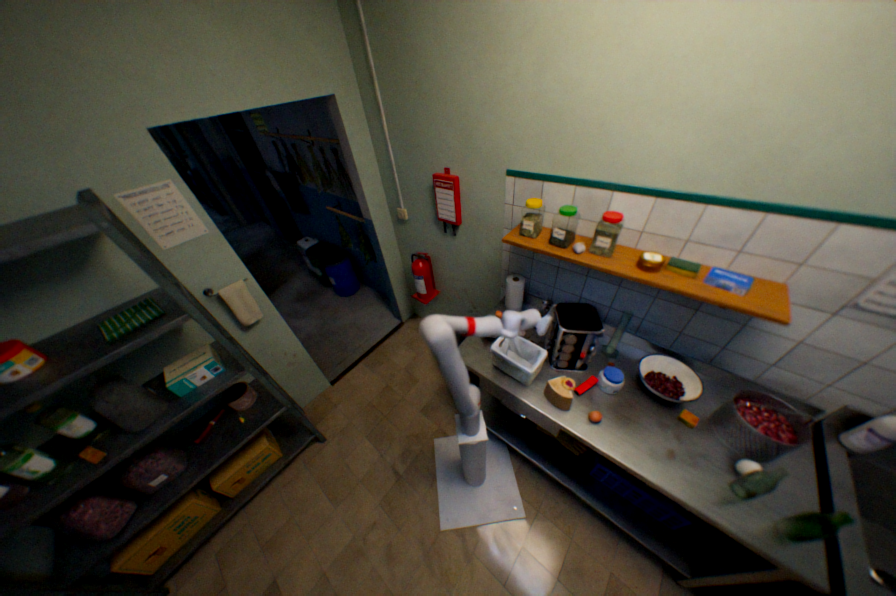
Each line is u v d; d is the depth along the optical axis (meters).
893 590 0.941
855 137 0.697
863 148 0.698
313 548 1.604
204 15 1.128
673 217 1.030
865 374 0.929
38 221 0.925
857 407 0.992
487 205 1.565
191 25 1.111
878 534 1.043
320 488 1.834
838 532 0.840
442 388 2.298
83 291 1.146
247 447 1.742
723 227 0.953
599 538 1.508
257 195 4.431
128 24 0.999
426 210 1.934
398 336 2.793
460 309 2.377
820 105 0.703
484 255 1.809
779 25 0.678
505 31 1.049
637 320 1.357
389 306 3.159
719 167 0.882
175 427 1.602
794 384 1.078
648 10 0.798
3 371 0.909
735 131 0.819
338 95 1.630
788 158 0.783
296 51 1.402
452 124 1.420
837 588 0.778
